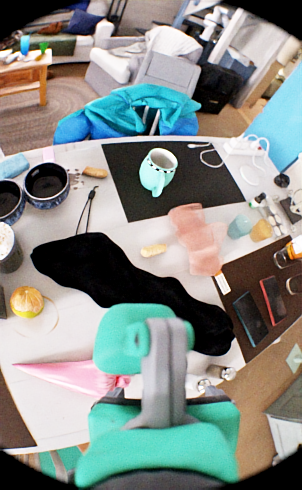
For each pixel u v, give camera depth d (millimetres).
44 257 463
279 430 977
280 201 810
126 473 56
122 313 145
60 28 1599
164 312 154
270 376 1309
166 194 654
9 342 384
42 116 1587
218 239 613
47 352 406
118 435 80
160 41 1638
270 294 621
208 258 587
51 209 532
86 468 53
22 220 497
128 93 626
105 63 1537
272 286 635
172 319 115
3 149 1357
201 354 503
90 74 1841
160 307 156
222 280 598
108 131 684
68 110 1697
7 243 372
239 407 1157
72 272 454
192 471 53
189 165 735
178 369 100
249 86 2313
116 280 490
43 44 1214
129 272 515
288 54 3280
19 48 1450
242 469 923
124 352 131
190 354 496
